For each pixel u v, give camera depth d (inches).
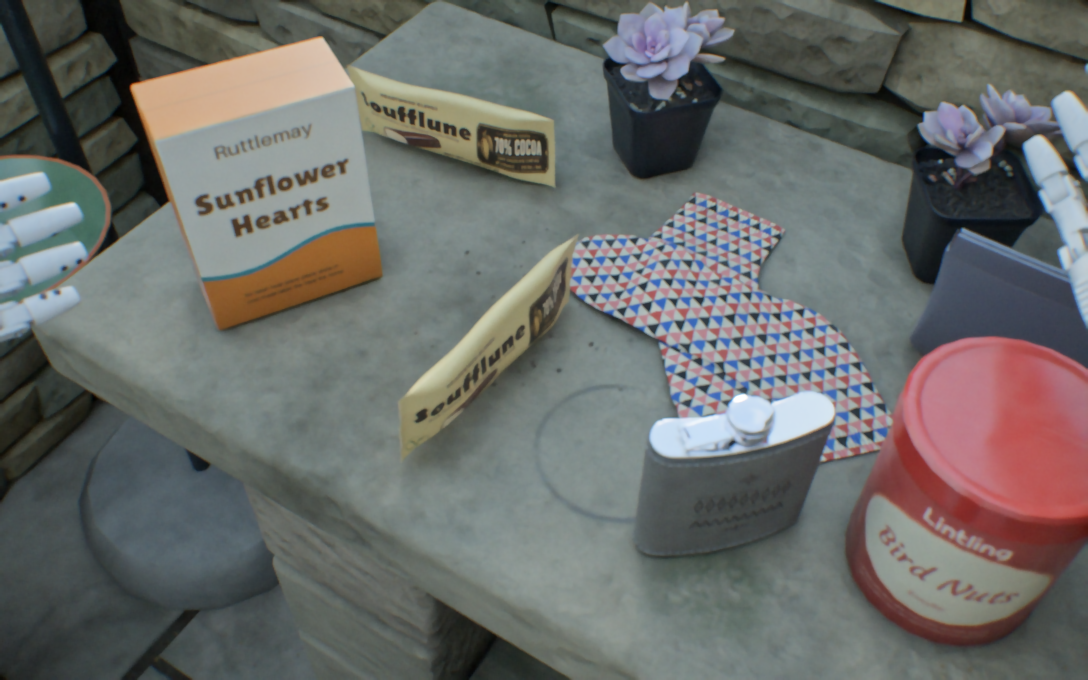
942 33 29.18
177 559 51.89
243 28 46.35
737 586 21.32
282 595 54.38
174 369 24.91
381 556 23.55
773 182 29.83
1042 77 28.21
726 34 27.42
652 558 21.72
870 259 27.78
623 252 27.52
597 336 25.82
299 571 36.87
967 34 28.90
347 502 22.77
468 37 34.52
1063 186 19.05
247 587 53.37
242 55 46.81
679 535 20.95
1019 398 18.50
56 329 25.87
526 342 24.39
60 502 57.89
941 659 20.33
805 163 30.42
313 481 23.09
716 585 21.33
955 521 17.79
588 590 21.22
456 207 28.92
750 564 21.66
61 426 59.68
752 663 20.23
